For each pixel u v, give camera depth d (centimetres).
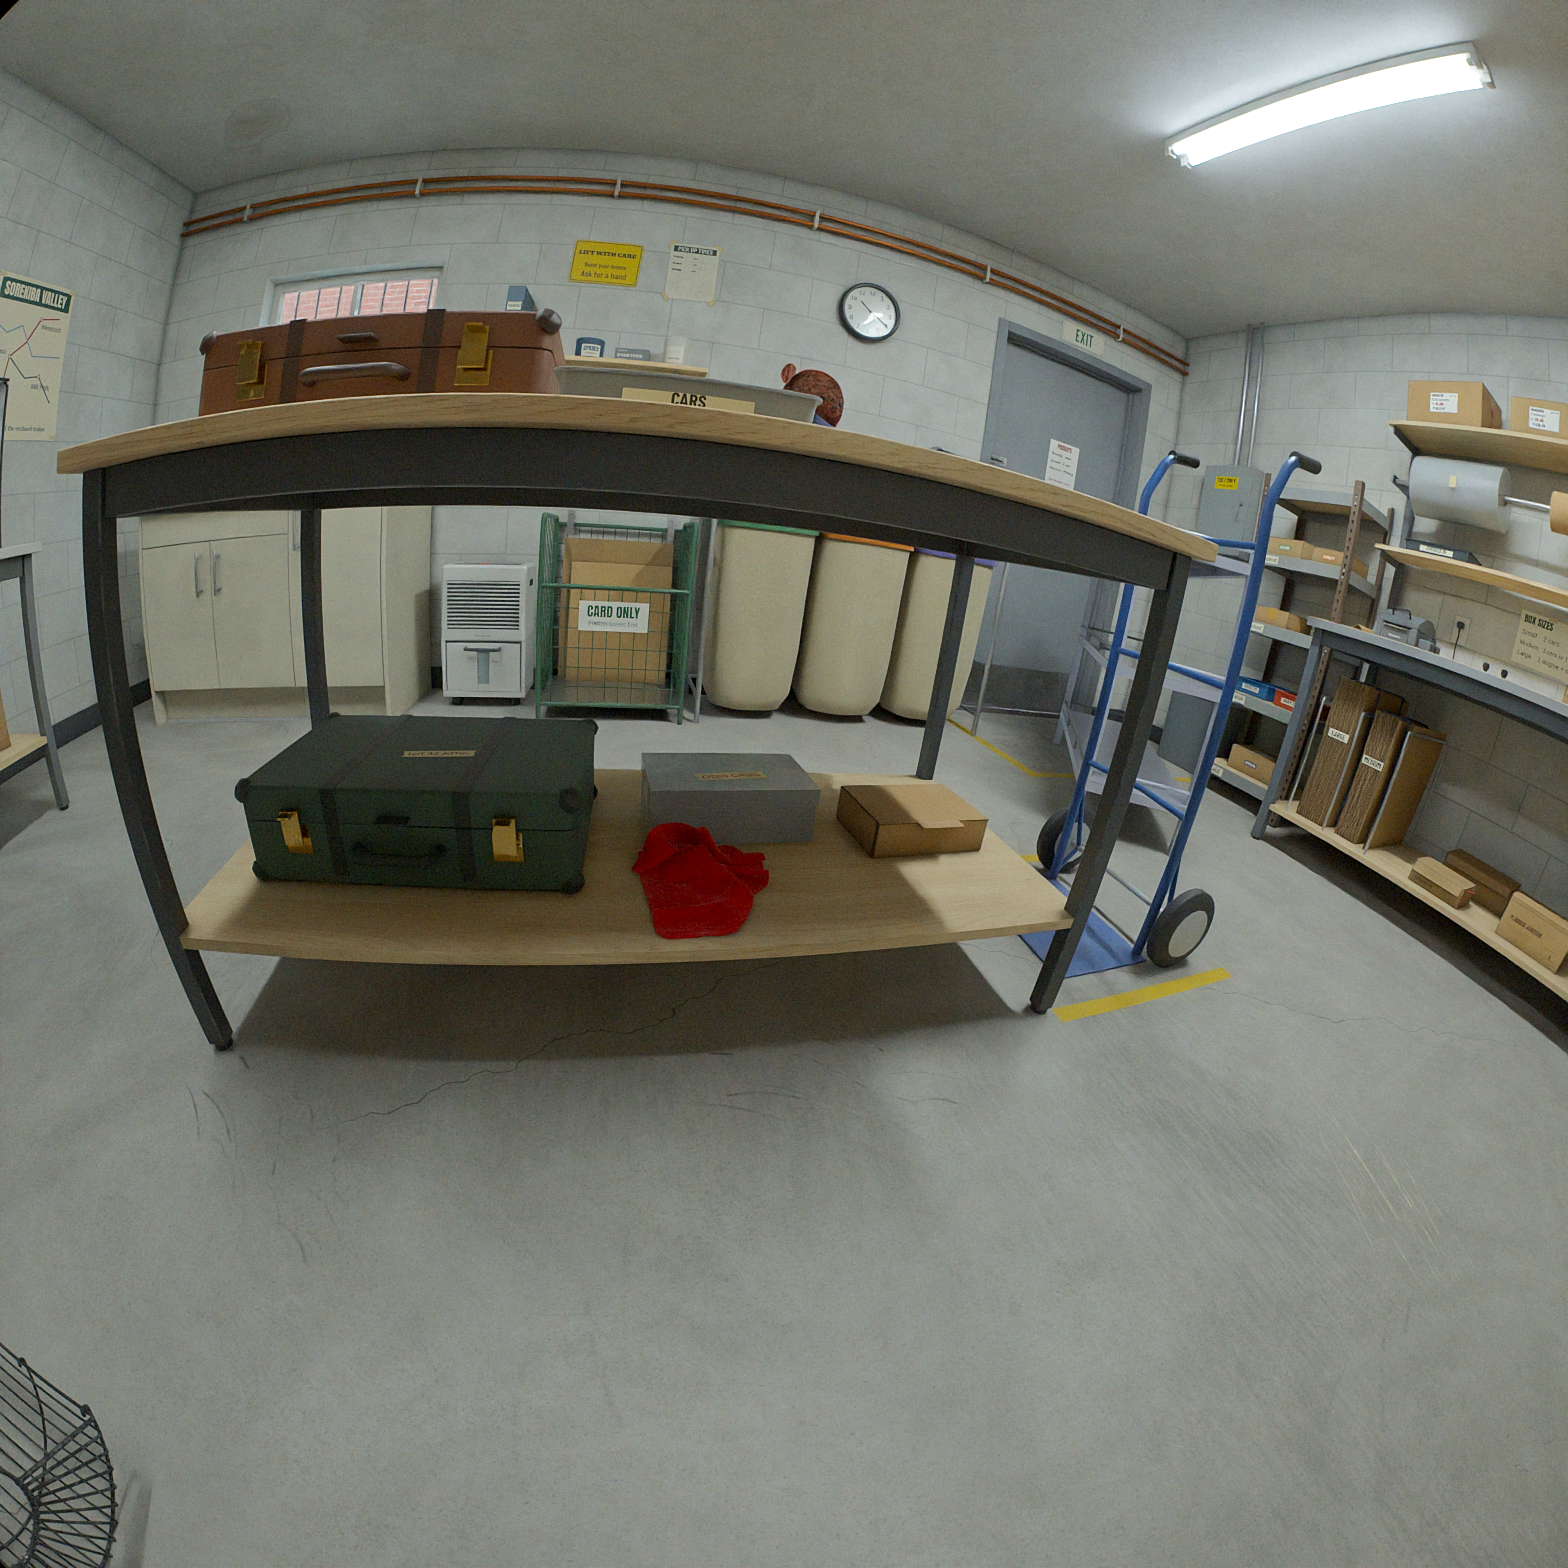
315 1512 19.5
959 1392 45.5
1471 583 152.4
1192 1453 34.3
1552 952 96.3
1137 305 257.5
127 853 98.5
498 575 216.3
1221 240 166.8
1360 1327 42.5
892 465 59.4
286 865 73.9
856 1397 45.1
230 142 91.5
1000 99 124.8
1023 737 299.8
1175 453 118.2
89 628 40.8
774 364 238.8
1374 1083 86.9
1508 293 87.2
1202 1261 58.5
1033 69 104.8
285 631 177.3
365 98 102.4
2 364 58.5
